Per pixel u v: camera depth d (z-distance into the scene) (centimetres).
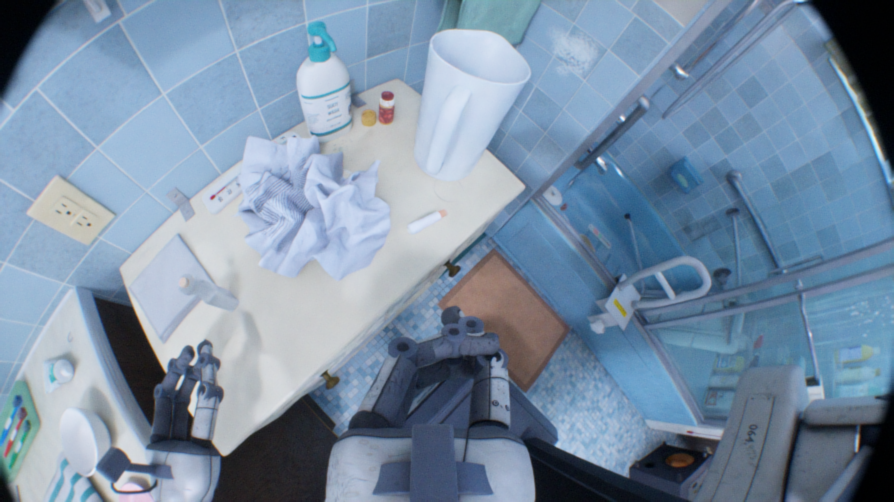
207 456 16.1
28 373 14.7
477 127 30.9
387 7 31.4
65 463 12.8
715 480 16.0
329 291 35.4
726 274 60.9
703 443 107.3
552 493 56.2
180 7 12.6
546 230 103.5
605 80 48.8
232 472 33.2
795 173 48.6
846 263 20.8
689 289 123.8
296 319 33.5
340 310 35.0
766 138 53.1
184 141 26.3
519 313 127.8
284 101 35.1
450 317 19.6
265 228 35.3
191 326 29.8
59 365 16.3
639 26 33.4
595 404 124.8
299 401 87.0
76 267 20.7
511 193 45.5
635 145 107.6
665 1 25.6
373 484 8.2
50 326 18.5
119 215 23.9
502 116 30.6
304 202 35.1
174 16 12.9
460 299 123.5
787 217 59.9
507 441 10.1
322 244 35.1
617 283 95.8
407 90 47.8
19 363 13.5
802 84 28.5
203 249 32.7
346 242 37.2
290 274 31.9
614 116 55.0
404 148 43.6
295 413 76.2
